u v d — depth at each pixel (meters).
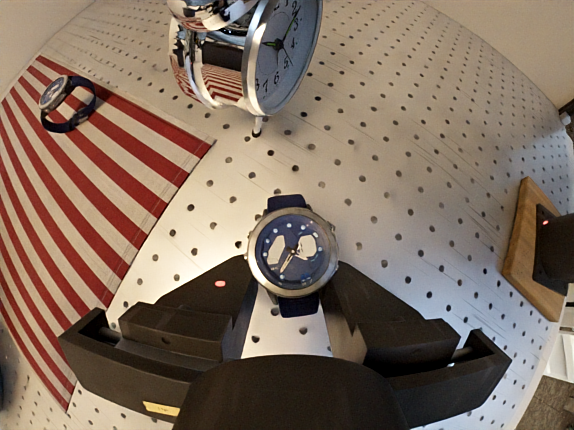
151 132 0.187
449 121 0.206
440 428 0.132
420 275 0.165
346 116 0.199
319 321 0.155
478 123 0.209
